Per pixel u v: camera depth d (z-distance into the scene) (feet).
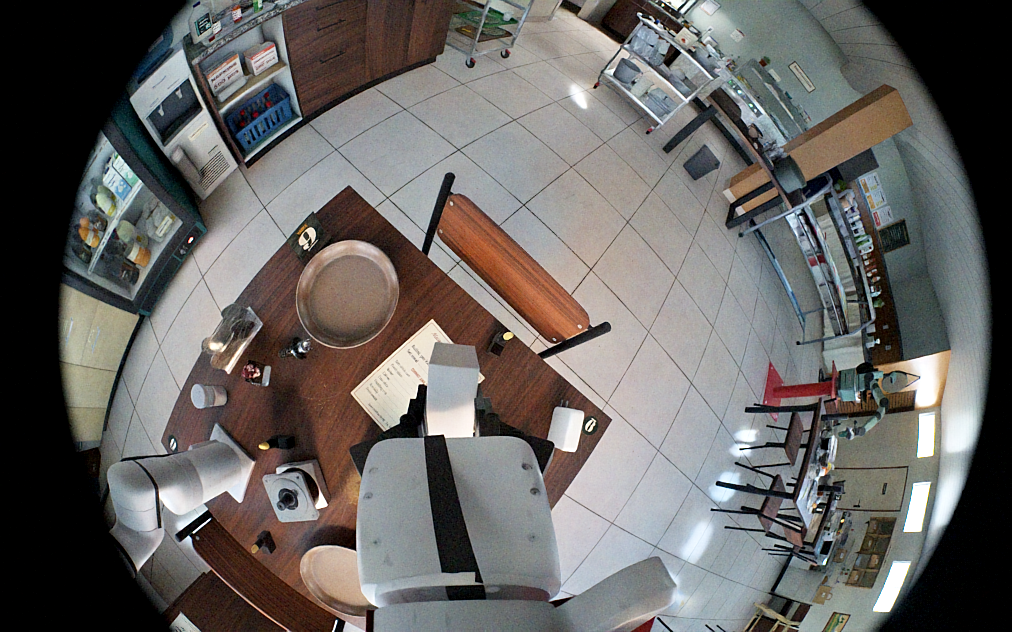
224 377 1.170
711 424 5.794
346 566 1.196
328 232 1.604
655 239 6.115
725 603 5.295
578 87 6.598
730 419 6.108
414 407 0.638
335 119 4.044
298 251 1.359
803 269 10.993
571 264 5.148
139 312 1.691
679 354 5.720
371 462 0.434
